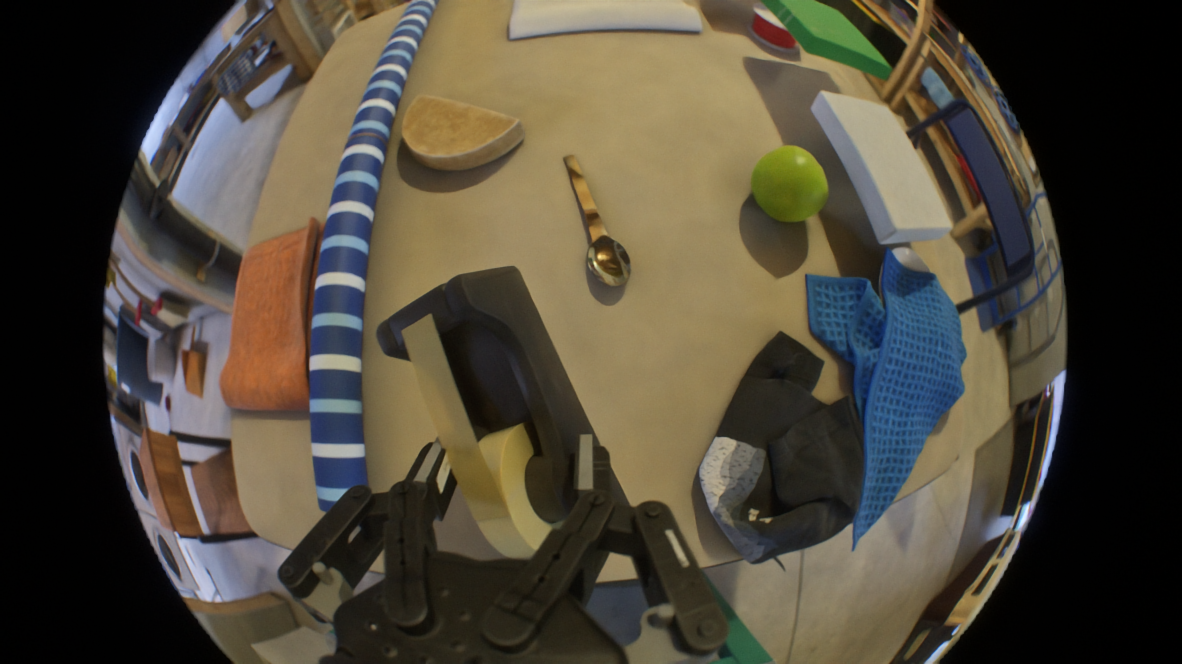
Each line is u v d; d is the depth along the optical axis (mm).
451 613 80
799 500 242
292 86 1411
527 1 412
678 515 270
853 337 282
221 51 931
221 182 1283
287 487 276
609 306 307
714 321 302
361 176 299
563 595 87
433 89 371
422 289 314
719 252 315
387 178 343
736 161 336
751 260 313
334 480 237
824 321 294
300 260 312
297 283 307
